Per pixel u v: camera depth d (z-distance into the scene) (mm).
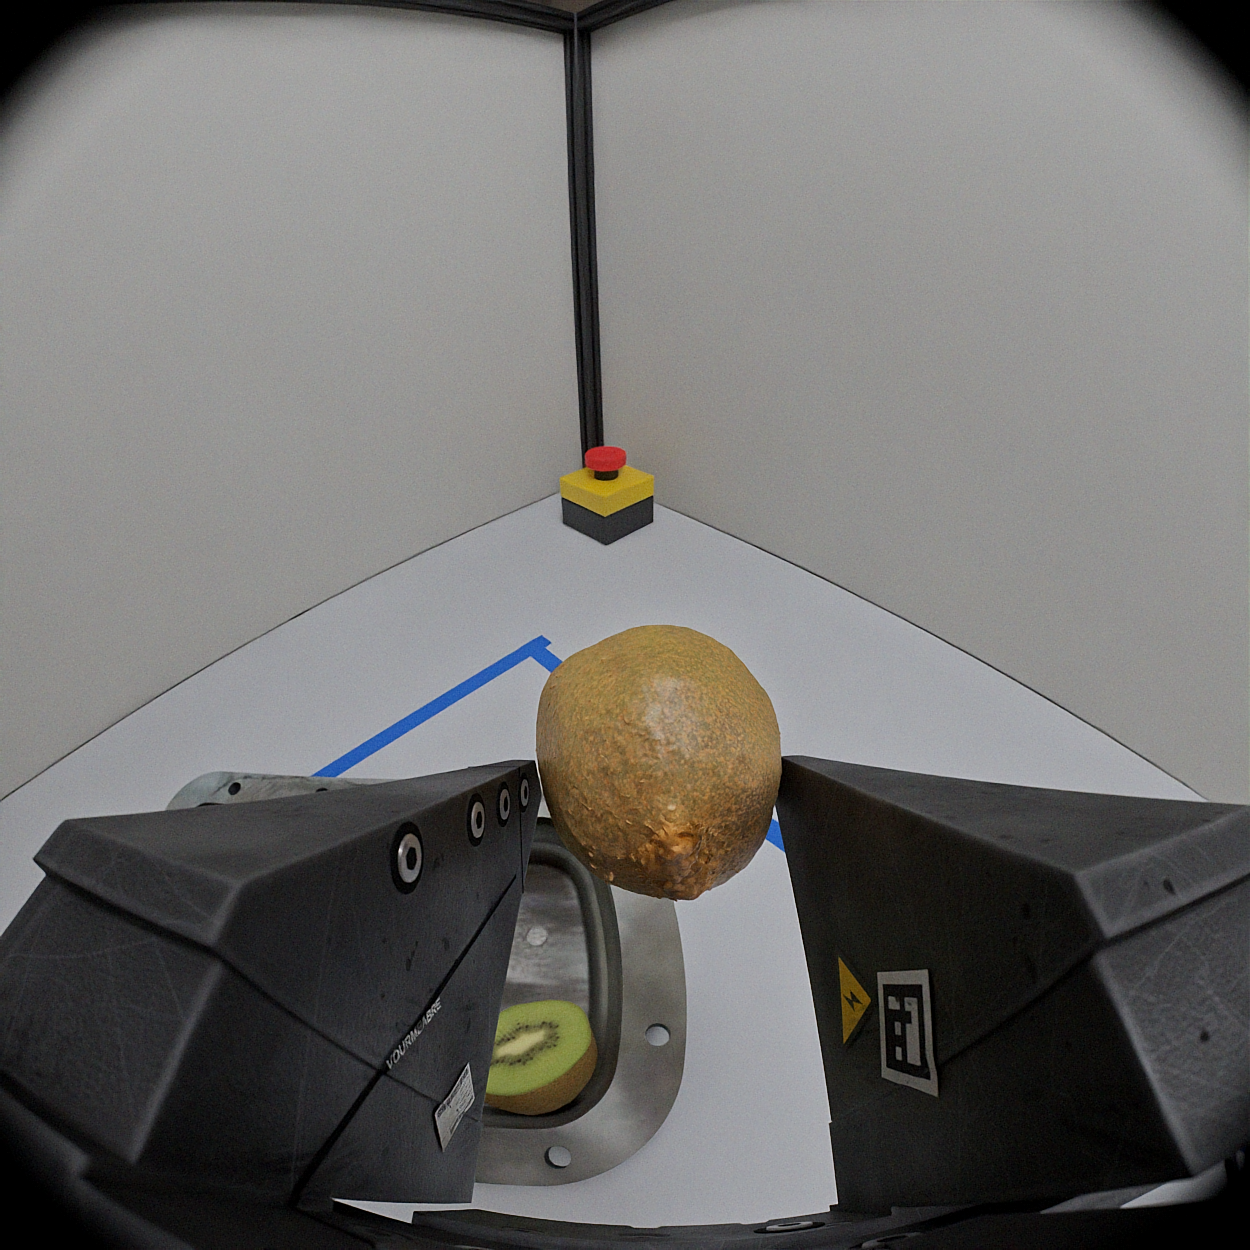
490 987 70
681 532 536
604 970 208
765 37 225
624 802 86
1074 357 226
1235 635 199
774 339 387
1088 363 220
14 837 221
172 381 271
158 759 304
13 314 156
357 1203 118
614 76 321
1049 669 331
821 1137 148
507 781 91
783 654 394
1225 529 187
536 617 434
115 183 164
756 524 500
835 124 244
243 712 348
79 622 279
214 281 257
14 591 225
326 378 366
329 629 427
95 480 254
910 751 316
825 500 431
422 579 482
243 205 239
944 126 198
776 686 368
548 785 99
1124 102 116
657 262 422
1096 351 212
